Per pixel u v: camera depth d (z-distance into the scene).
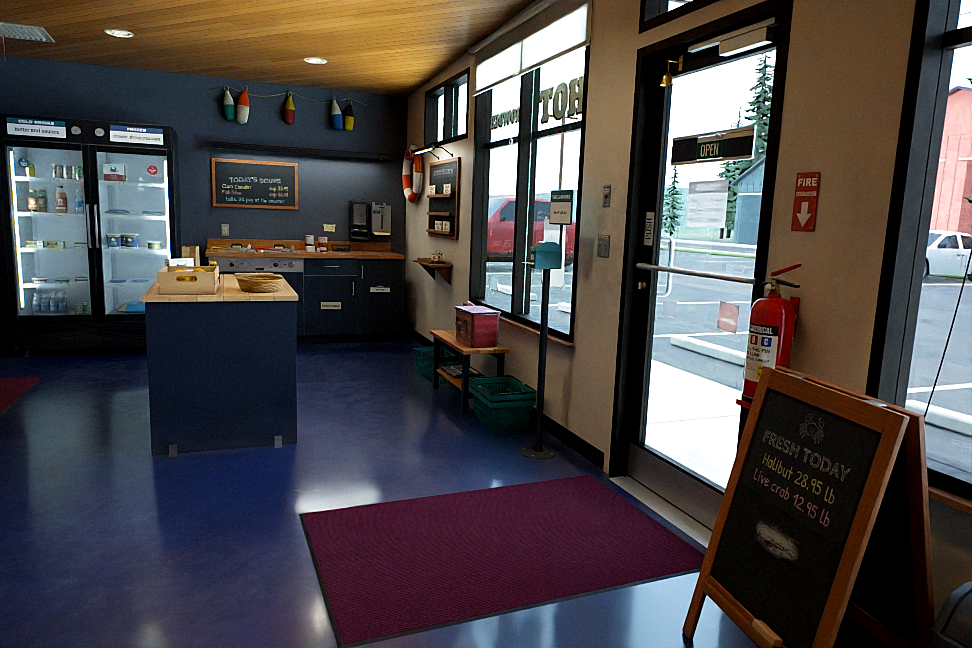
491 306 5.033
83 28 5.018
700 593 2.148
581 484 3.375
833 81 2.181
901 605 1.810
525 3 4.278
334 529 2.798
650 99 3.208
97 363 5.549
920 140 1.947
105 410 4.303
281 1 4.344
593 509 3.088
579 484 3.375
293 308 3.705
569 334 3.895
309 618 2.192
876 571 1.876
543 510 3.057
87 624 2.117
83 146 5.538
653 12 3.147
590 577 2.498
